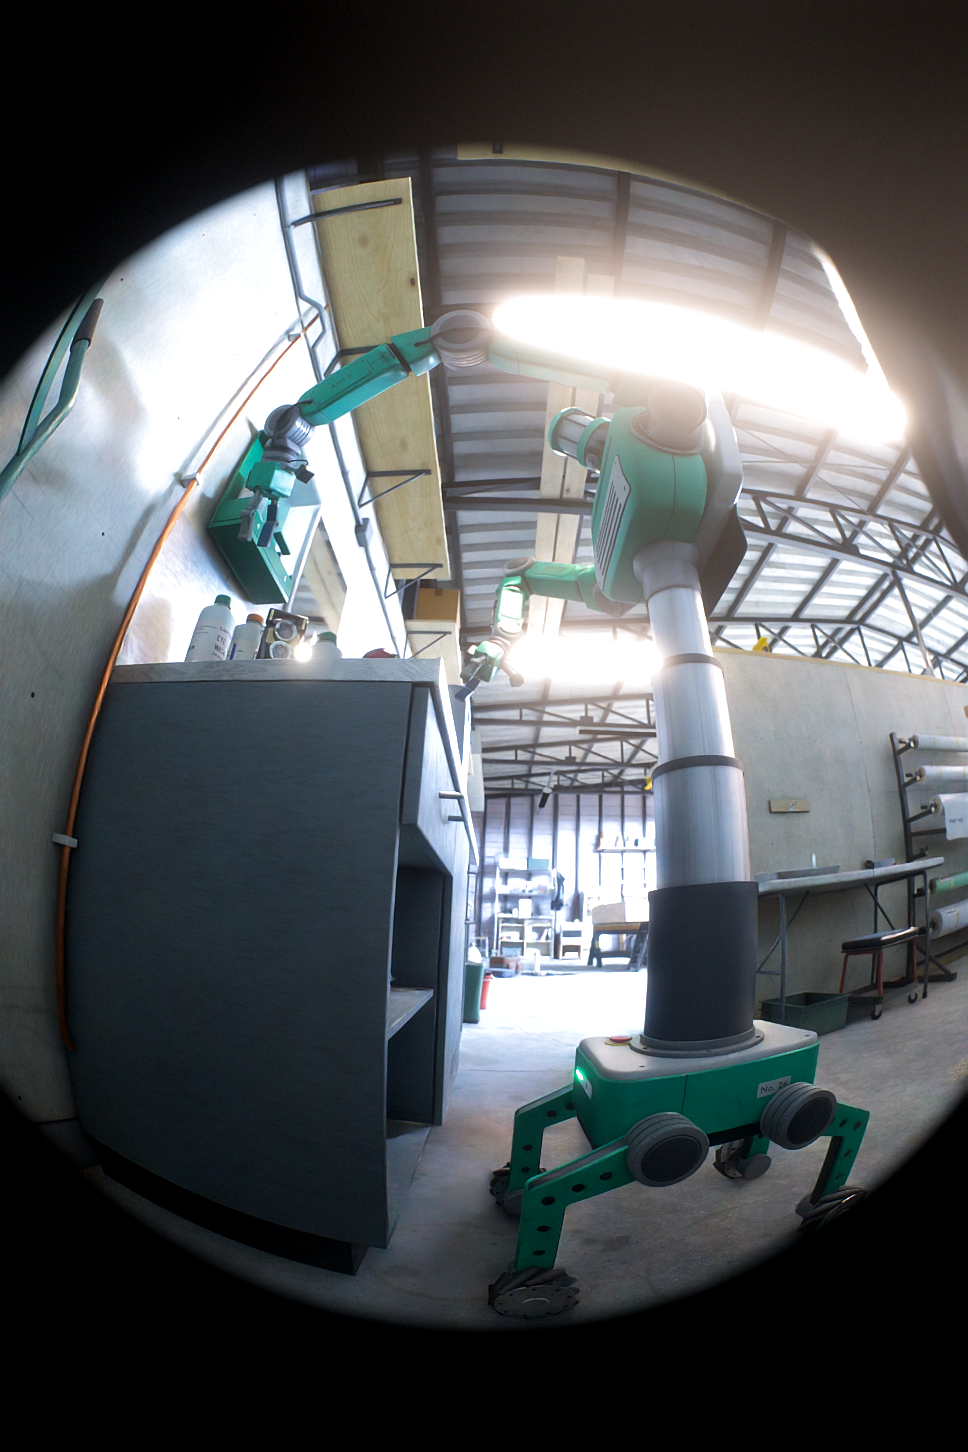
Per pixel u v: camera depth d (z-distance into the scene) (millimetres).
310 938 524
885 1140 469
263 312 856
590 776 11176
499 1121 1117
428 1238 488
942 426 55
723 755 667
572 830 11467
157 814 576
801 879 1761
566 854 11272
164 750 608
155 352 550
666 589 805
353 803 581
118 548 645
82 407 437
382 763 598
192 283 532
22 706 470
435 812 737
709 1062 477
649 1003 606
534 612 4711
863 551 4211
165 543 776
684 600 787
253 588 1120
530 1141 635
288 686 638
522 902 10404
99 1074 429
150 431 638
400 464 2042
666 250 1636
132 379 526
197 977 501
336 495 1729
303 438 755
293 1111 442
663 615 796
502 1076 1590
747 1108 442
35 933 456
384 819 574
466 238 1654
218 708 629
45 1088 348
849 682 2803
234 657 896
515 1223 554
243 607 1140
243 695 635
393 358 663
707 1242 382
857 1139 353
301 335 1040
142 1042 460
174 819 573
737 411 2737
